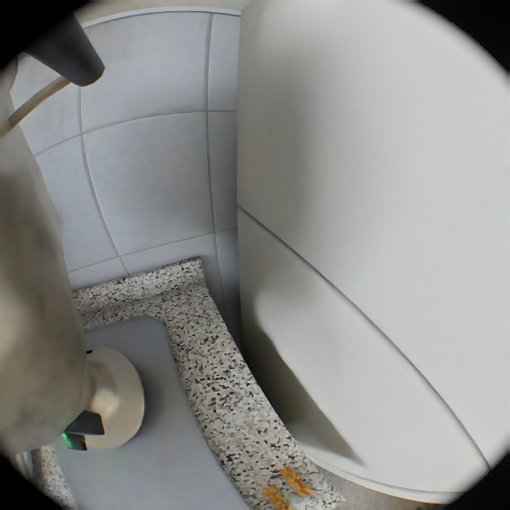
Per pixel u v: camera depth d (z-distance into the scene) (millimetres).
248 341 520
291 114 114
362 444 122
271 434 171
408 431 68
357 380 132
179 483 87
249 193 231
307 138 113
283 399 385
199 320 334
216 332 315
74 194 191
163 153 231
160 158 234
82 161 169
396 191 73
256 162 190
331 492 73
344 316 138
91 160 177
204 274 429
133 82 127
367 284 110
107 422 118
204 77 167
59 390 51
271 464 130
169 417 178
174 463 116
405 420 75
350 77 56
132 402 159
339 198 111
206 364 263
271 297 266
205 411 197
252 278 317
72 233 223
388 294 95
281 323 260
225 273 458
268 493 81
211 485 93
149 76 131
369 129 69
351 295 126
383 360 104
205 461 128
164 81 148
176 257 366
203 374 248
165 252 346
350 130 80
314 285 166
